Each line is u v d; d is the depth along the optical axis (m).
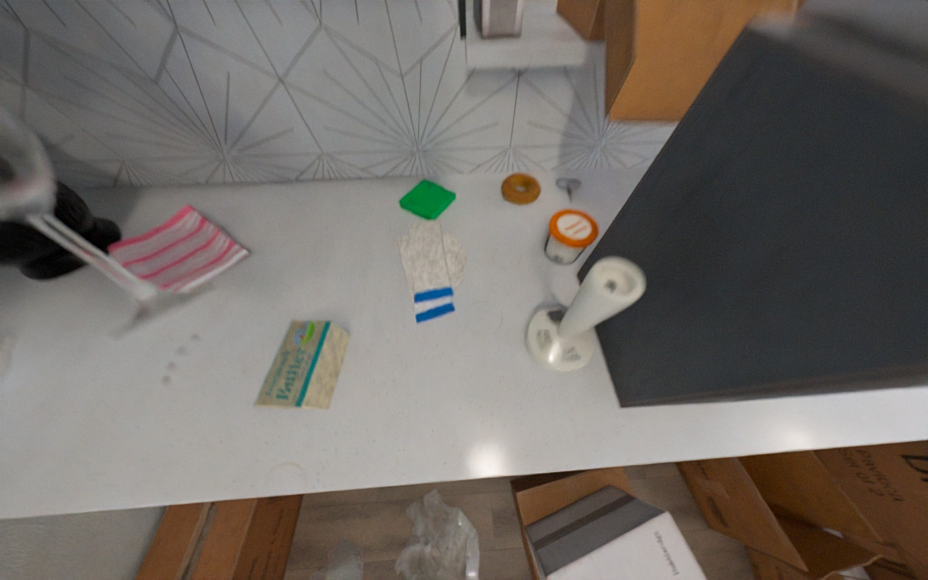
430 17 0.386
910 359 0.112
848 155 0.128
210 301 0.429
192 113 0.476
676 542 0.567
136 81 0.429
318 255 0.486
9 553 0.528
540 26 0.458
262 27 0.383
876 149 0.119
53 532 0.584
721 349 0.197
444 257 0.441
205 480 0.297
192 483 0.295
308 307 0.424
